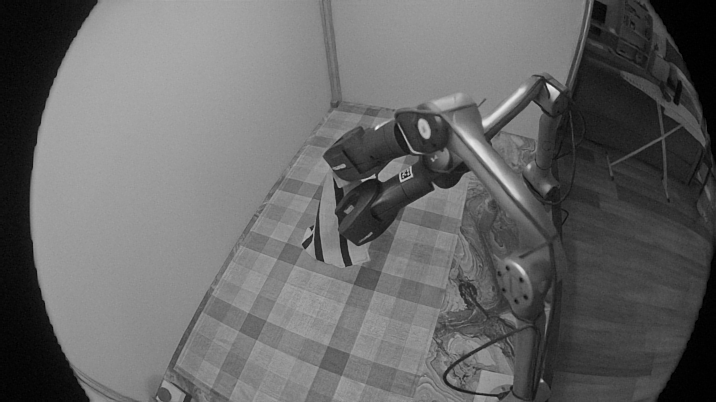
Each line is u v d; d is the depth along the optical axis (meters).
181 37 0.505
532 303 0.330
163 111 0.531
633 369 1.204
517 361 0.423
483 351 0.674
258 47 0.758
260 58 0.783
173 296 0.665
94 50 0.304
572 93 2.172
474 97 1.106
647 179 2.147
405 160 1.081
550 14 0.750
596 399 1.165
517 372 0.433
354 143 0.552
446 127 0.374
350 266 0.838
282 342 0.709
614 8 3.362
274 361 0.678
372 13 0.974
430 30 0.960
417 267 0.827
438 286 0.790
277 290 0.799
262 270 0.837
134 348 0.530
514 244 0.854
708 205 1.766
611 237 1.815
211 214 0.764
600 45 3.159
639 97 1.834
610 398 1.137
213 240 0.792
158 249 0.599
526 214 0.315
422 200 0.968
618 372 1.229
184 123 0.599
